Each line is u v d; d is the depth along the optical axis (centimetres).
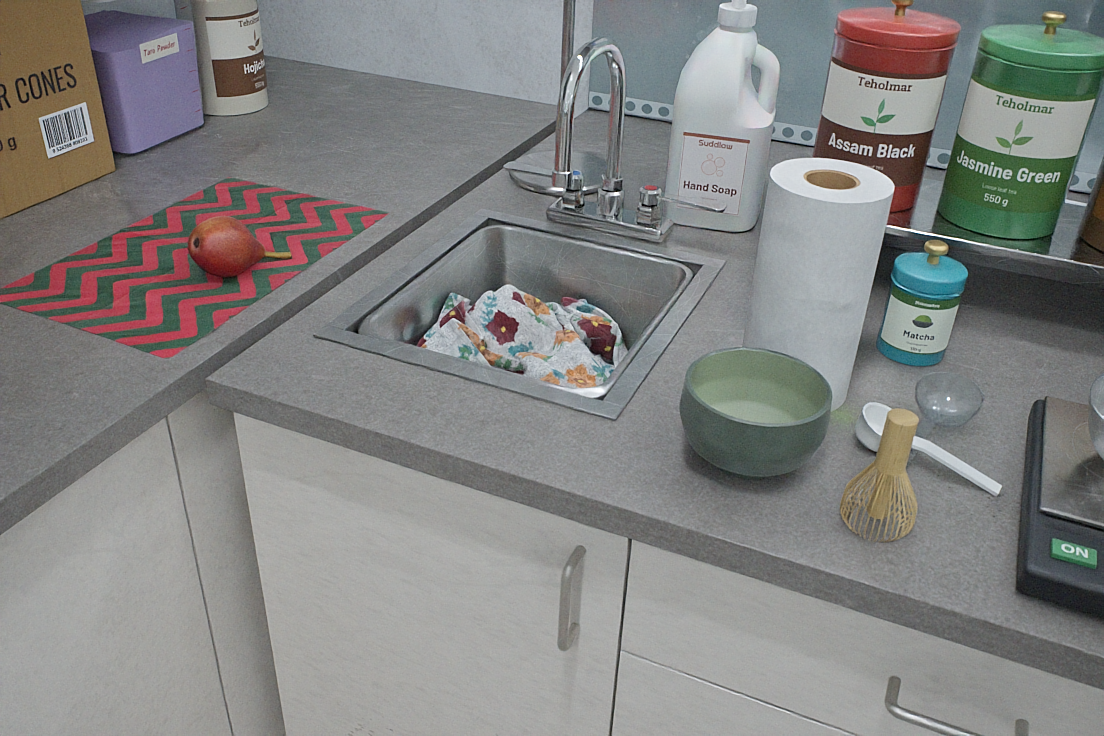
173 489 100.3
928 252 96.5
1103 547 73.2
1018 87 97.2
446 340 112.1
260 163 141.3
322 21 181.8
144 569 99.3
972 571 75.3
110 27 143.9
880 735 83.8
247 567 116.0
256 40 156.2
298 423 91.6
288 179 136.6
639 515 79.8
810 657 82.8
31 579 86.0
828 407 79.7
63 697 93.2
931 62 100.9
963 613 71.6
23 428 86.4
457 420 89.6
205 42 151.9
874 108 103.5
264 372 95.2
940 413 93.3
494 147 150.2
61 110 125.9
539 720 102.1
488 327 114.1
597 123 161.4
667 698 92.5
